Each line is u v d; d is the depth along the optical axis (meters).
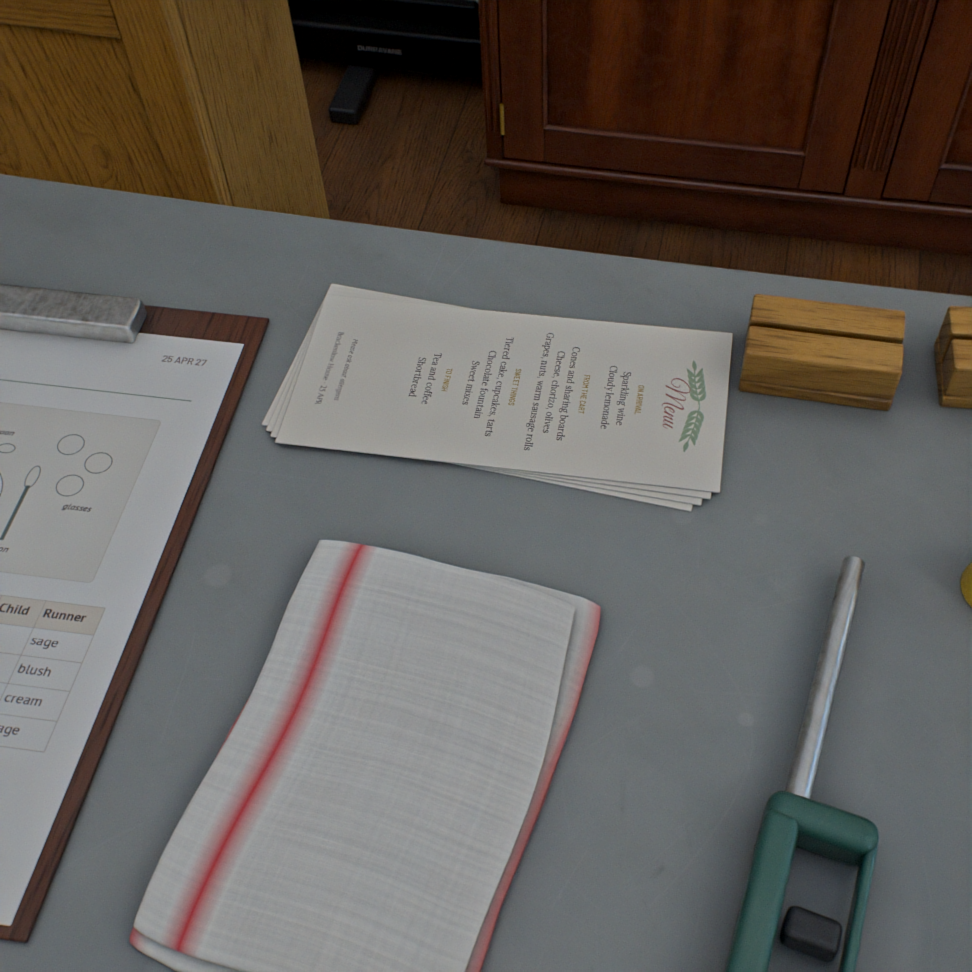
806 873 0.467
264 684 0.512
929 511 0.560
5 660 0.532
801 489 0.570
